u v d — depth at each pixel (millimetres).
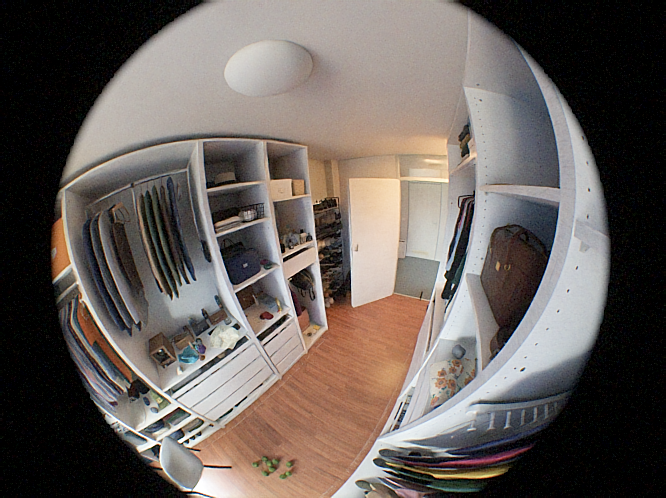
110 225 279
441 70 226
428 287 2856
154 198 484
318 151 1784
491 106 198
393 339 1909
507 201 322
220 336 981
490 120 235
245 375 1064
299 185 1409
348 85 465
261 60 196
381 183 2010
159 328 774
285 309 1496
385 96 539
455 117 487
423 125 835
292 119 799
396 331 2030
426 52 162
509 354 105
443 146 1237
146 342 566
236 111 523
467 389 176
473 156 386
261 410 1051
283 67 248
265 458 503
